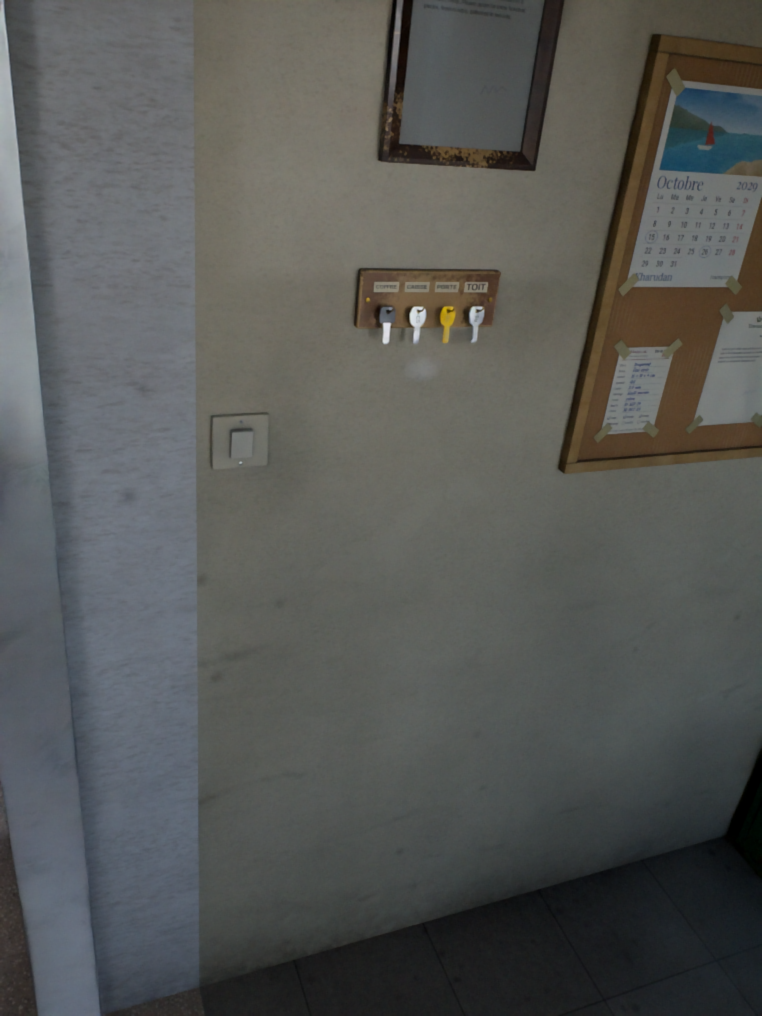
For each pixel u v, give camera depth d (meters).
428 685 1.562
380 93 1.038
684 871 2.117
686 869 2.122
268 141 1.018
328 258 1.112
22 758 1.273
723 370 1.433
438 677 1.561
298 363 1.168
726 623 1.796
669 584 1.669
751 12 1.160
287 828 1.609
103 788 1.402
